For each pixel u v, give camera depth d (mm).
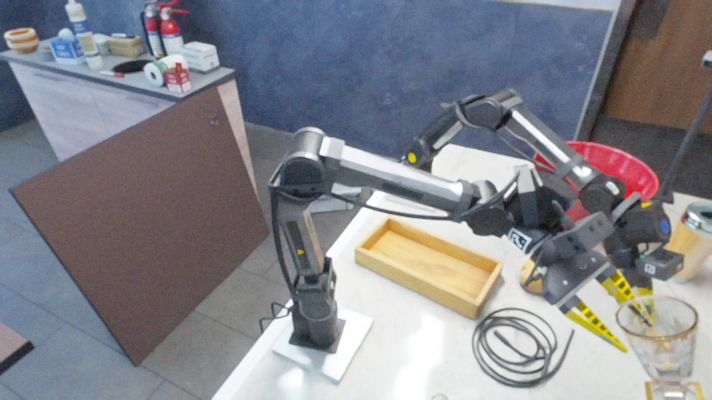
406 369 818
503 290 968
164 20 1992
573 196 620
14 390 1686
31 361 1786
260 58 3067
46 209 1401
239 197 2151
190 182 1883
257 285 2096
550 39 2154
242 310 1977
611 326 887
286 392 786
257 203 2270
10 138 3339
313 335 827
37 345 1847
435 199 625
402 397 775
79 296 2061
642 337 527
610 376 800
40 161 3058
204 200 1961
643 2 2028
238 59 3167
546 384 790
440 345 859
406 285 970
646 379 794
